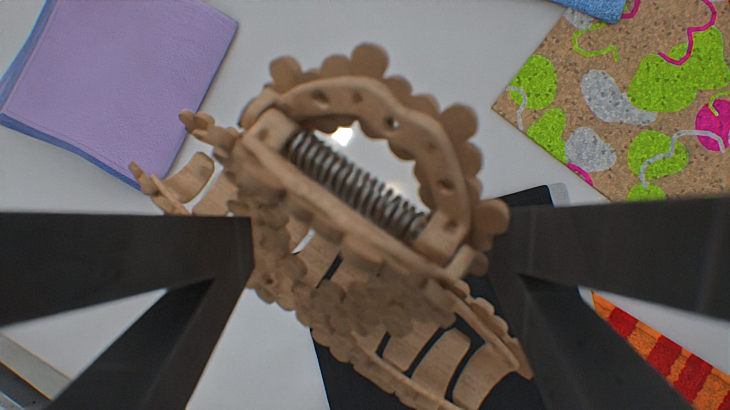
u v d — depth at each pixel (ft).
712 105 1.358
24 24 1.424
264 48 1.403
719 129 1.354
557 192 1.362
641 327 1.329
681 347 1.324
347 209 0.239
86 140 1.332
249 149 0.252
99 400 0.214
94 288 0.179
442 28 1.395
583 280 0.202
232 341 1.366
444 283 0.267
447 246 0.266
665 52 1.368
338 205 0.235
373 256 0.222
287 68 0.276
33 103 1.364
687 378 1.318
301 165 0.278
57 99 1.361
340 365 1.344
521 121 1.368
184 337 0.247
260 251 0.375
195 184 0.482
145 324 0.254
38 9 1.426
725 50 1.365
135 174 0.434
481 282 1.337
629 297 0.170
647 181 1.352
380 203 0.268
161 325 0.253
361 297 0.343
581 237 0.202
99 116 1.338
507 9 1.393
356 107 0.262
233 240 0.306
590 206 0.194
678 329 1.340
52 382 4.323
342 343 0.395
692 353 1.322
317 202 0.234
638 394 0.207
